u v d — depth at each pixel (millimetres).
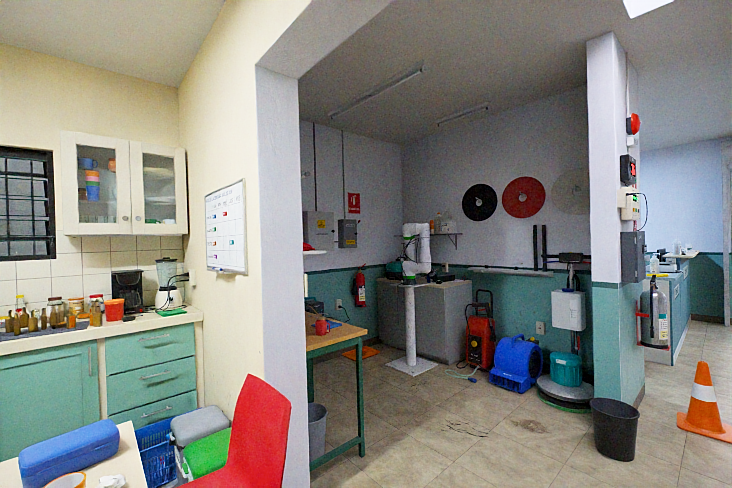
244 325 1636
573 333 2729
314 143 3511
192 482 1203
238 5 1584
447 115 3423
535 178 3142
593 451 1984
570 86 2829
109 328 1885
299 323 1589
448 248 3926
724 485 1692
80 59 2214
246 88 1530
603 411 2083
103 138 2108
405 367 3325
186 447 1531
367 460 1961
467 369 3260
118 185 2157
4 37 1962
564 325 2633
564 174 2928
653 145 4854
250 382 1304
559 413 2414
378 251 4167
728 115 3663
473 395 2725
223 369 1921
